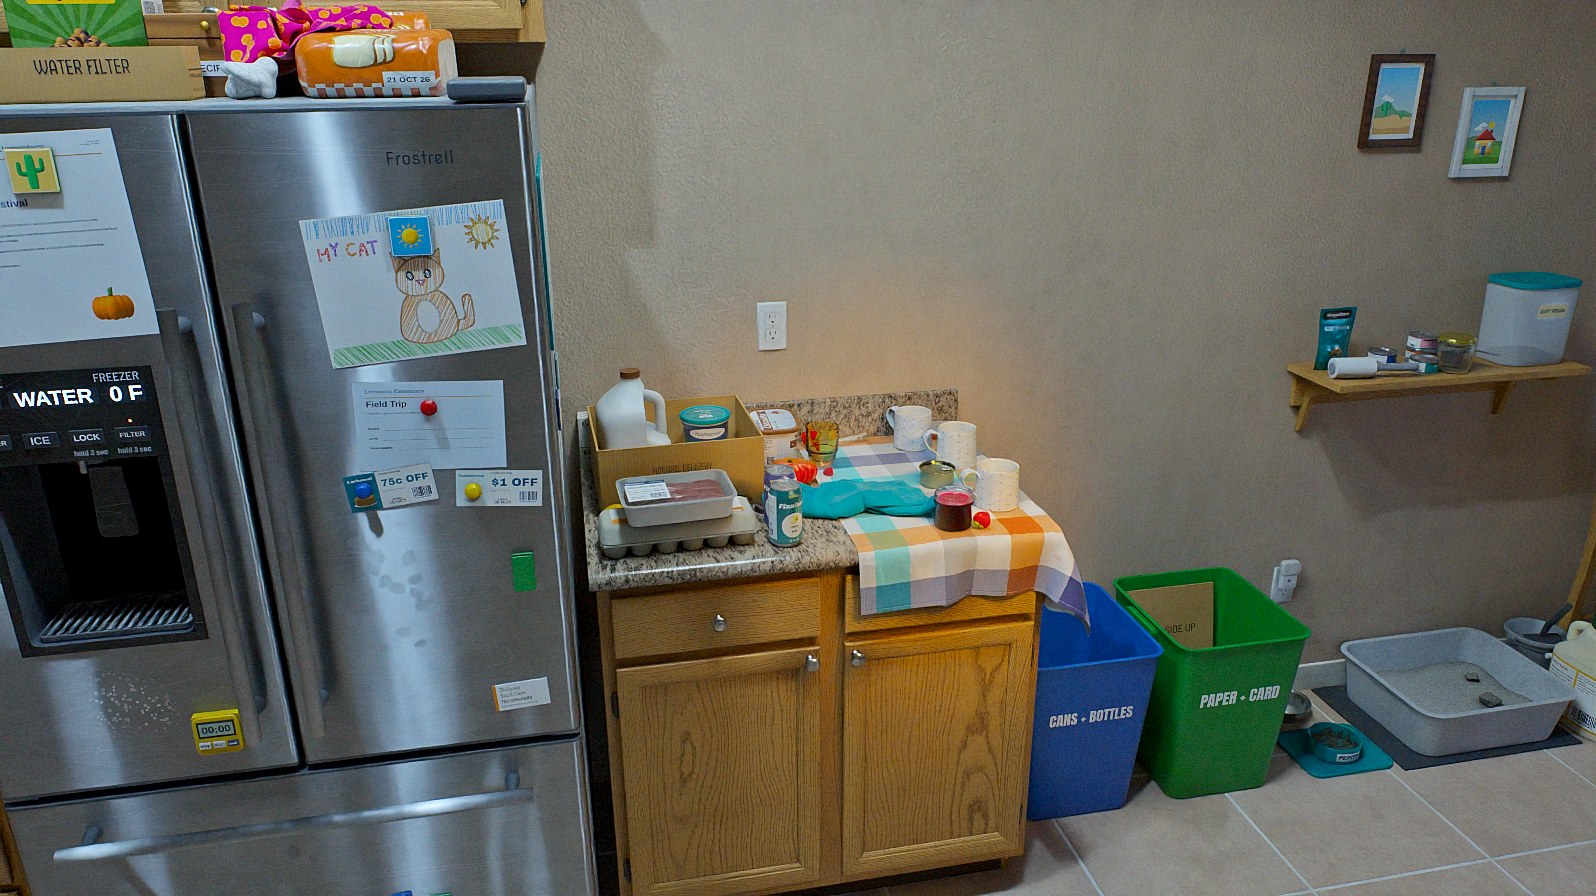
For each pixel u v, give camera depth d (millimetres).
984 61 2513
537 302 1667
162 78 1602
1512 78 2801
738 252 2542
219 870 1870
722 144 2454
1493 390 3113
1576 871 2593
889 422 2698
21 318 1526
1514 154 2875
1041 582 2245
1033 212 2657
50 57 1561
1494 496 3241
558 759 1933
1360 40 2683
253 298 1580
